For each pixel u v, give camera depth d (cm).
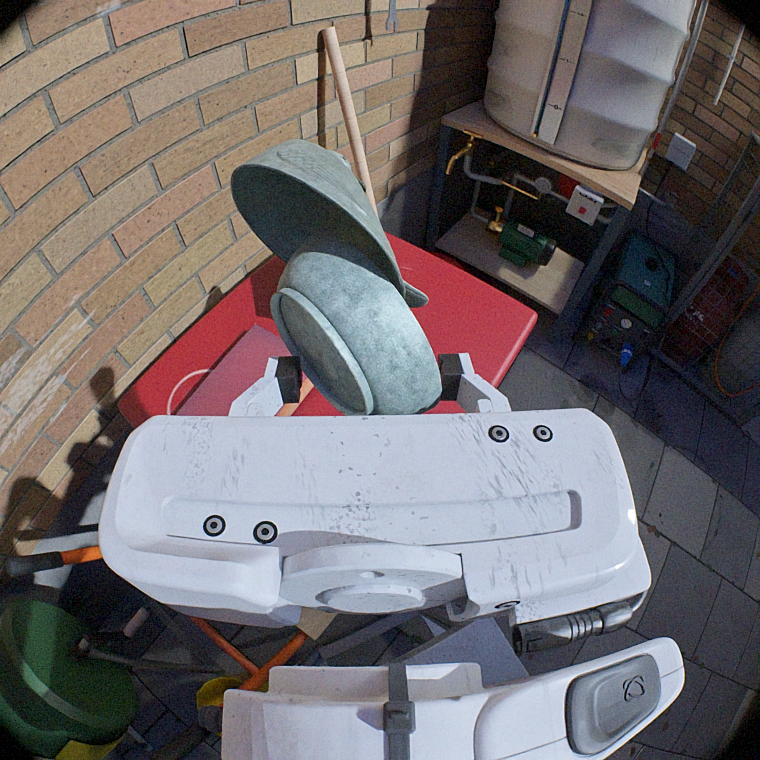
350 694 6.8
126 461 12.3
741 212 82.4
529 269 158.2
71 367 56.1
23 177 31.2
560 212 178.9
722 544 111.7
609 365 155.7
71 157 36.4
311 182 14.1
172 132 48.6
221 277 80.2
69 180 38.3
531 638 9.5
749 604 94.5
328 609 12.7
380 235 14.9
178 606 10.9
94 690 45.5
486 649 41.0
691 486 126.3
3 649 33.8
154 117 44.2
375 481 12.6
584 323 148.0
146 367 74.1
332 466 13.0
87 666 50.9
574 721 5.5
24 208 34.2
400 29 70.4
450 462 13.1
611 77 70.9
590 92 77.9
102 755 37.2
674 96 72.4
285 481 12.5
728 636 89.4
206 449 13.3
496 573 10.1
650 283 126.3
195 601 9.9
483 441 13.7
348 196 14.4
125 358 67.4
